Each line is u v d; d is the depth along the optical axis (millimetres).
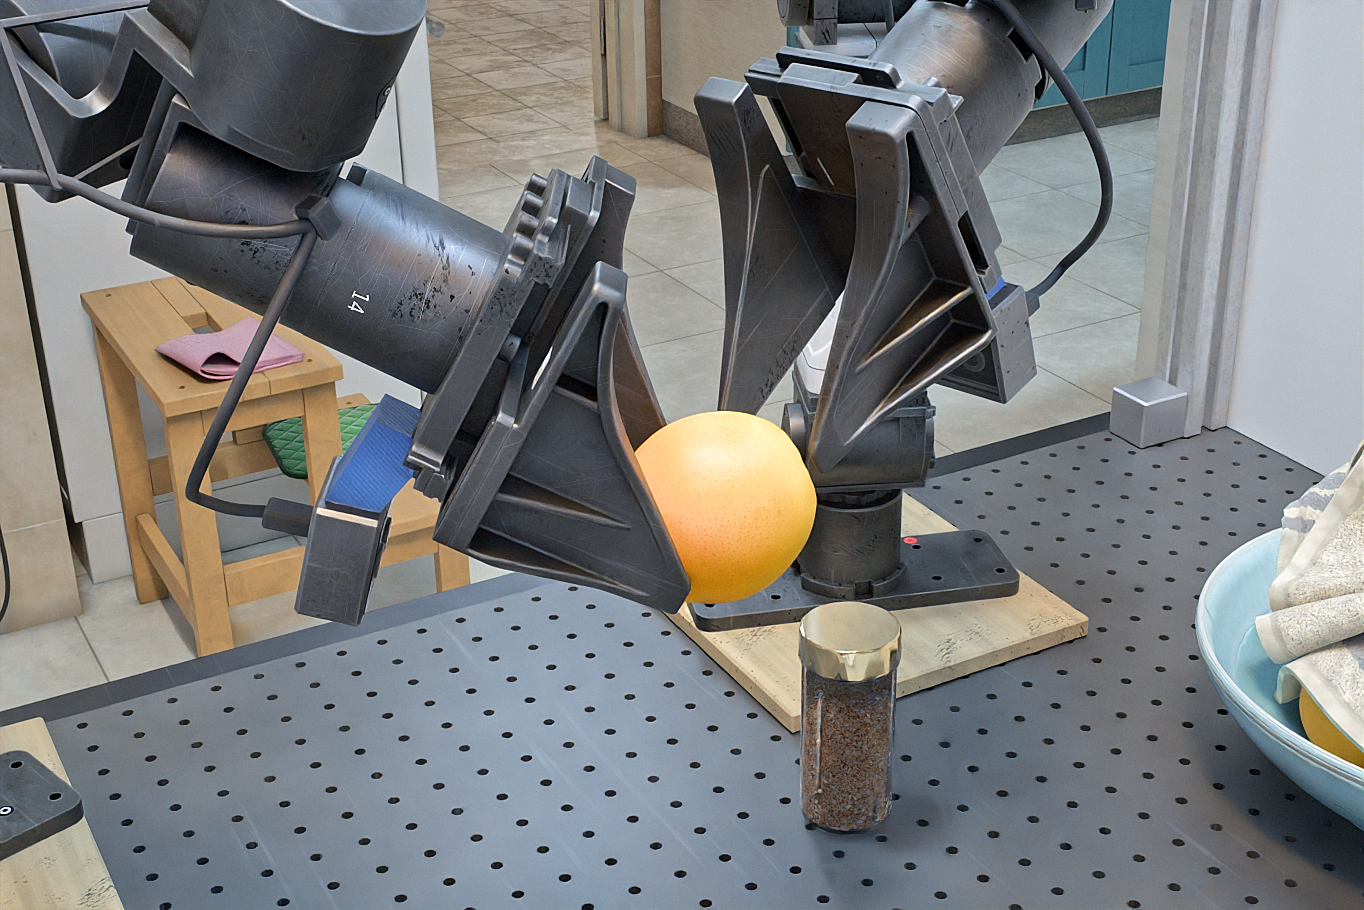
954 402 3116
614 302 541
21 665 2422
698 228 3937
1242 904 889
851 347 620
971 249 657
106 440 2537
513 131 4621
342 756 1011
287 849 939
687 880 912
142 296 2379
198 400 2098
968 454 1340
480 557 579
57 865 909
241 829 954
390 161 2586
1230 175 1285
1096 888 901
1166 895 896
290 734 1030
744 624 1096
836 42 947
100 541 2588
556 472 585
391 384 2718
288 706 1056
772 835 942
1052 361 3266
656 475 611
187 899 905
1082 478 1296
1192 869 913
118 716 1049
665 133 4557
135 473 2481
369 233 570
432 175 2627
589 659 1095
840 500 1093
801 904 894
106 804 975
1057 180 4193
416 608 1157
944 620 1102
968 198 630
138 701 1063
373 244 570
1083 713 1036
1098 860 920
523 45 5426
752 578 615
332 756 1011
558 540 596
